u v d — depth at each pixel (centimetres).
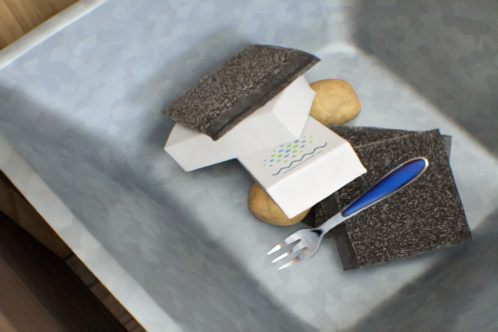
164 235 53.0
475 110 59.4
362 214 55.5
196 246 56.1
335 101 58.9
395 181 52.9
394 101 62.9
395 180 52.9
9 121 49.2
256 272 58.5
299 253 58.9
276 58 53.4
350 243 56.2
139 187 58.4
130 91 56.1
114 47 52.6
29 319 39.0
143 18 52.3
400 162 55.4
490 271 49.5
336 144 49.9
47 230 88.2
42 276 60.1
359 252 55.8
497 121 58.3
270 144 53.5
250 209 57.9
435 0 55.6
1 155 45.8
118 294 42.4
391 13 59.7
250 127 52.6
